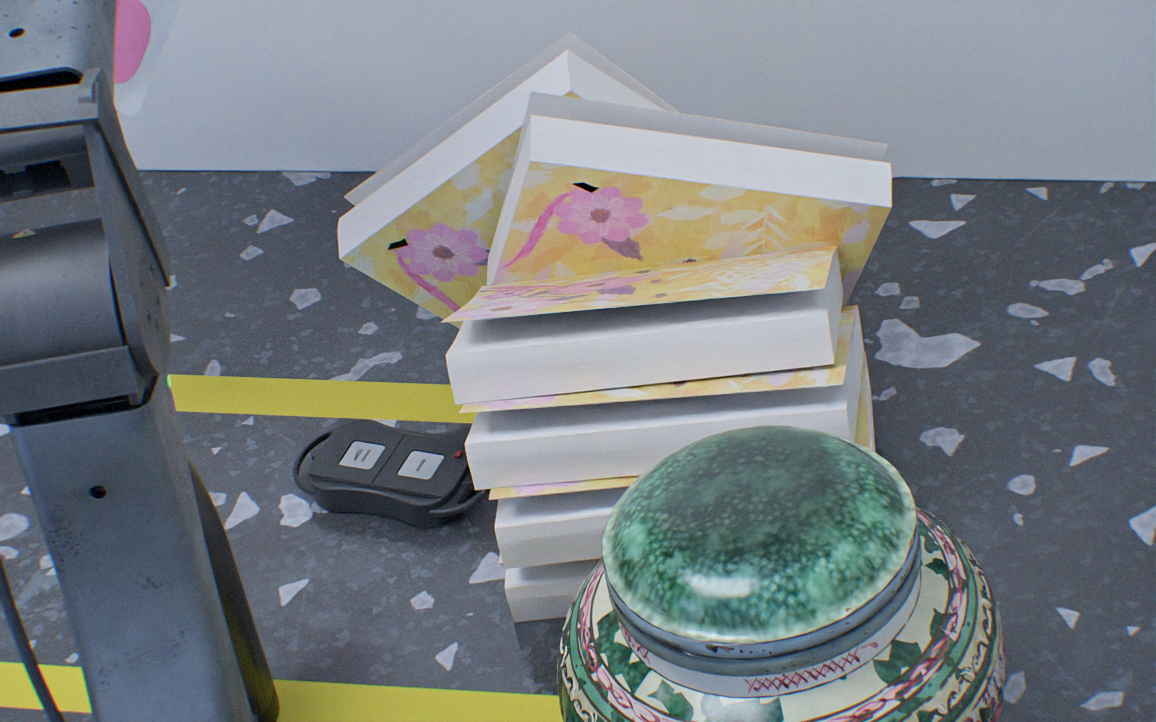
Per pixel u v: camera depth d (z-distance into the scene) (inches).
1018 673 61.57
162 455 48.45
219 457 71.17
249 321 75.03
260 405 72.40
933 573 55.88
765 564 53.54
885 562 53.93
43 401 47.38
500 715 63.14
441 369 72.31
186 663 50.12
